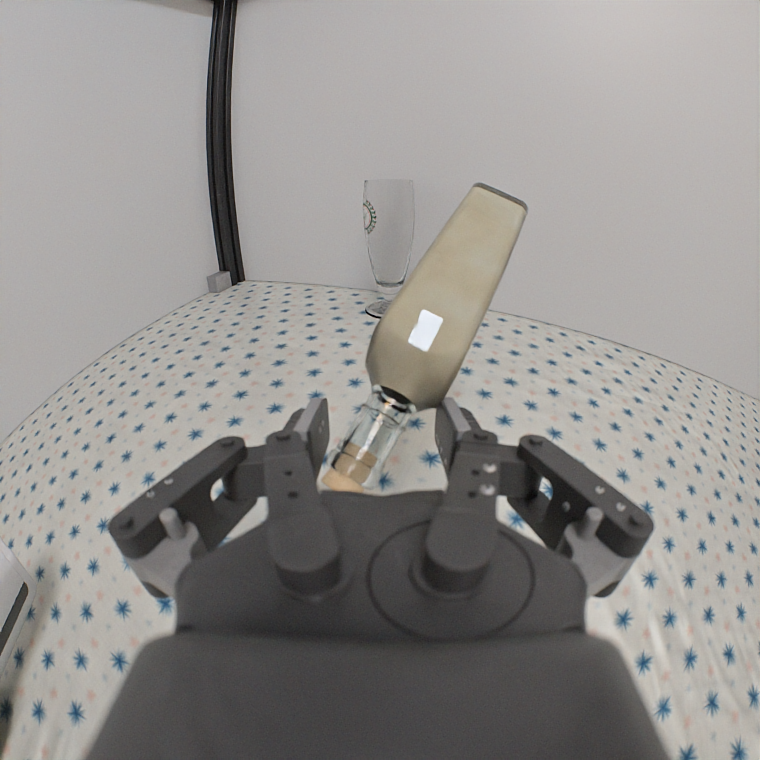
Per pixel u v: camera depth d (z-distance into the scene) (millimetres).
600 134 225
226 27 247
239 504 95
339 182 440
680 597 87
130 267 405
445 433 122
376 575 50
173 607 122
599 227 307
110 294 382
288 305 489
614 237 302
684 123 128
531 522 85
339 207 466
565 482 71
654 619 85
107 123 221
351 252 505
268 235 553
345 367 332
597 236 316
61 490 172
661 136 167
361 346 368
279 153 442
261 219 538
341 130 382
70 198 236
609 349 360
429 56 254
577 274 361
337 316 442
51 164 170
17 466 176
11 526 113
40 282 240
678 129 141
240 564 50
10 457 183
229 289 597
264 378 319
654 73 107
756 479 122
